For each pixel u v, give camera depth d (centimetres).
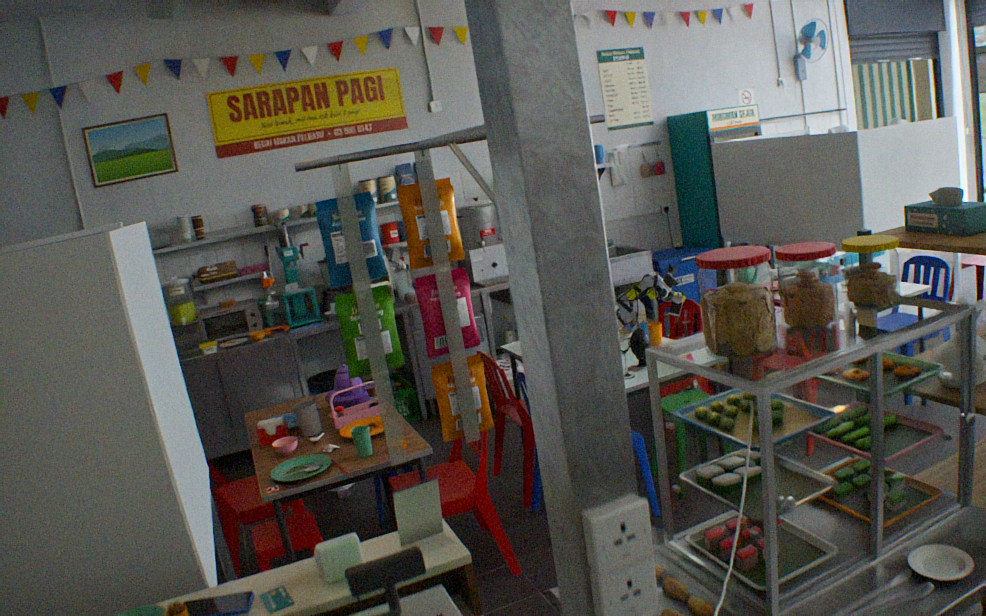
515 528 367.8
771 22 698.1
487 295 562.6
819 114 737.4
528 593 309.6
